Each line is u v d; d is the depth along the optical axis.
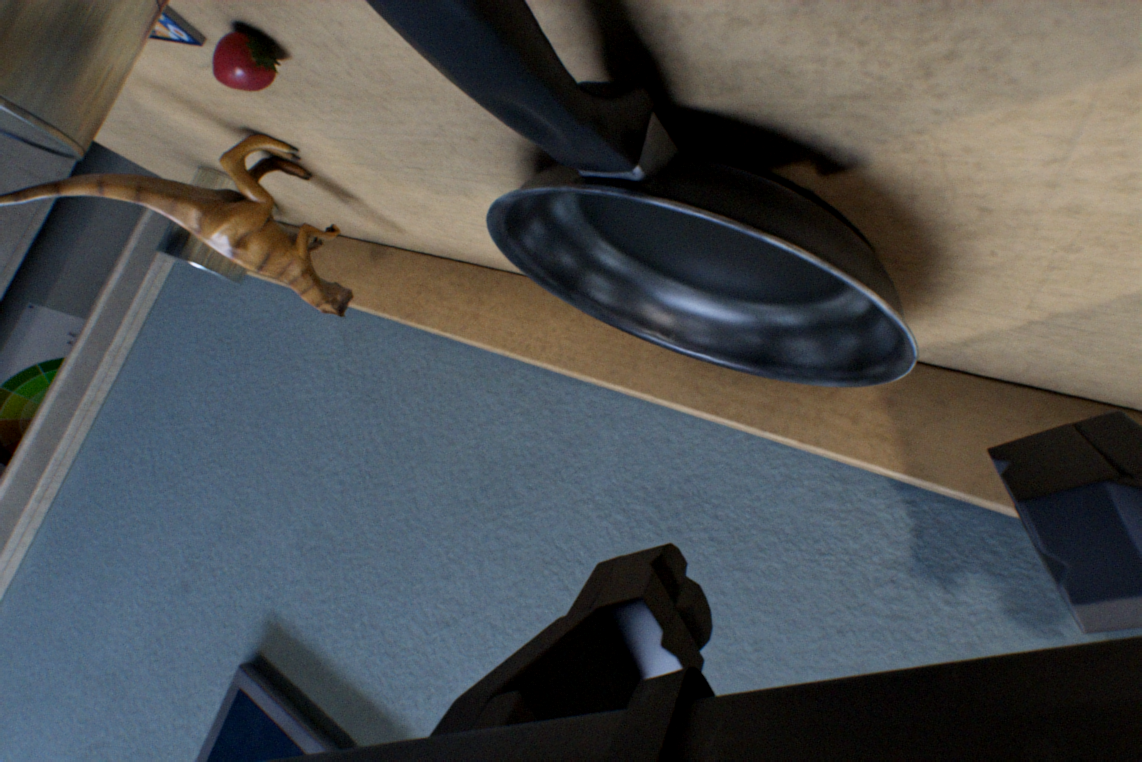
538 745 0.053
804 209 0.198
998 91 0.146
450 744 0.061
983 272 0.228
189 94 0.376
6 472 0.796
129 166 2.009
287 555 0.556
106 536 0.694
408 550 0.496
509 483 0.472
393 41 0.227
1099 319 0.229
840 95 0.167
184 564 0.618
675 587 0.097
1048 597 0.307
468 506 0.483
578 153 0.171
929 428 0.333
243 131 0.408
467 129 0.277
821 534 0.363
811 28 0.149
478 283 0.519
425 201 0.408
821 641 0.346
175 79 0.359
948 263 0.231
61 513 0.752
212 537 0.611
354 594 0.507
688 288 0.357
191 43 0.290
